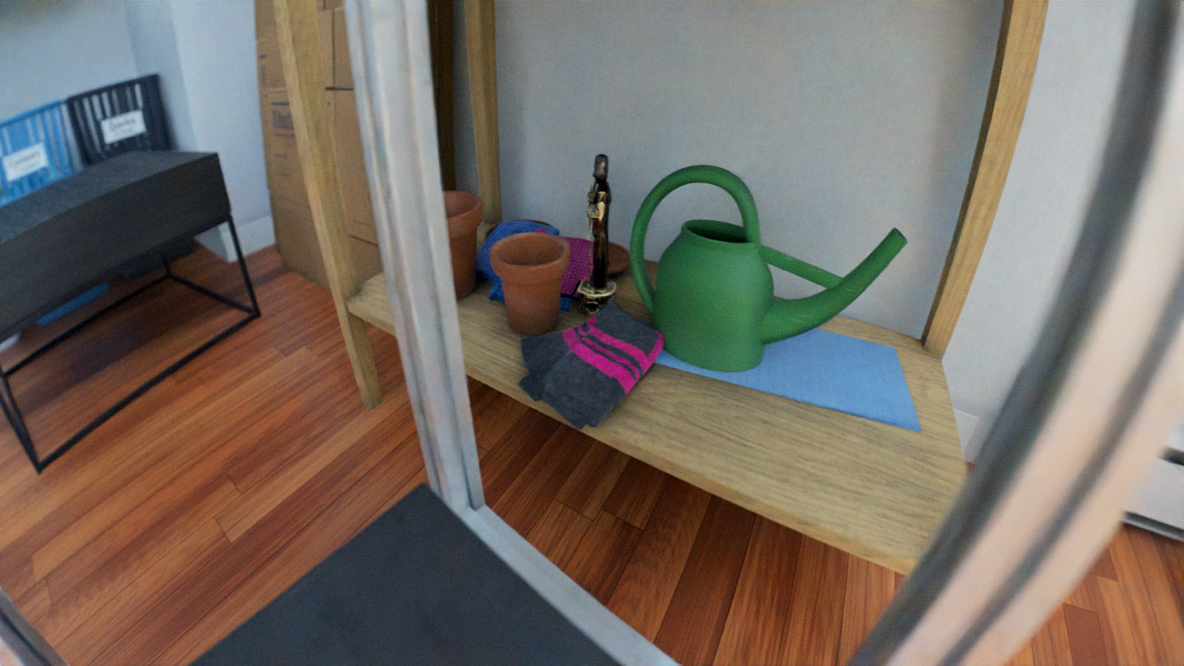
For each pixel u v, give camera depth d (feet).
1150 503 1.458
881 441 1.459
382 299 2.225
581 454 2.319
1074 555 0.331
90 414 2.245
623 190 2.780
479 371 1.780
